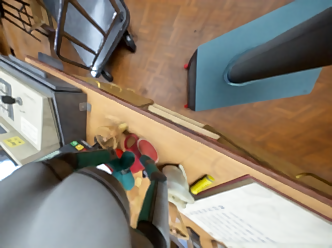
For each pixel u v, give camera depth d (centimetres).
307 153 66.5
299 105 59.5
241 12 55.3
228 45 46.4
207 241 31.4
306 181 27.9
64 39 124.6
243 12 55.0
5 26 176.7
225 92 54.1
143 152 19.7
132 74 101.5
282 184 15.5
